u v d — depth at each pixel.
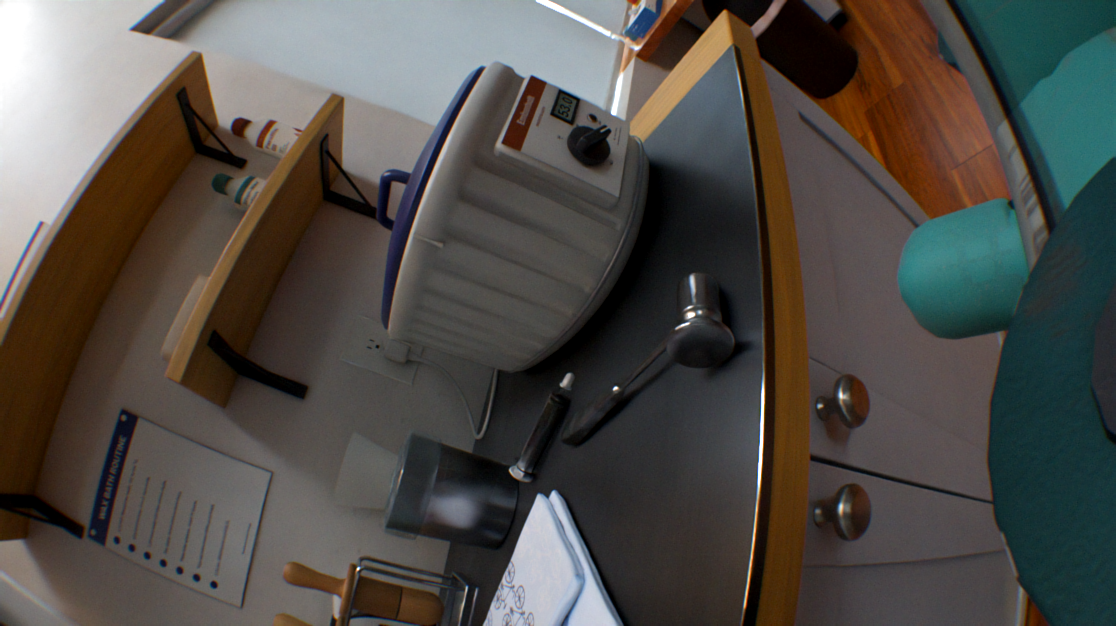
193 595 0.423
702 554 0.177
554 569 0.265
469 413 0.681
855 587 0.201
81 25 0.538
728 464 0.187
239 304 0.502
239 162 0.660
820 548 0.189
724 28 0.341
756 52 0.337
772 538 0.160
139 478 0.441
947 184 0.860
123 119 0.567
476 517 0.396
